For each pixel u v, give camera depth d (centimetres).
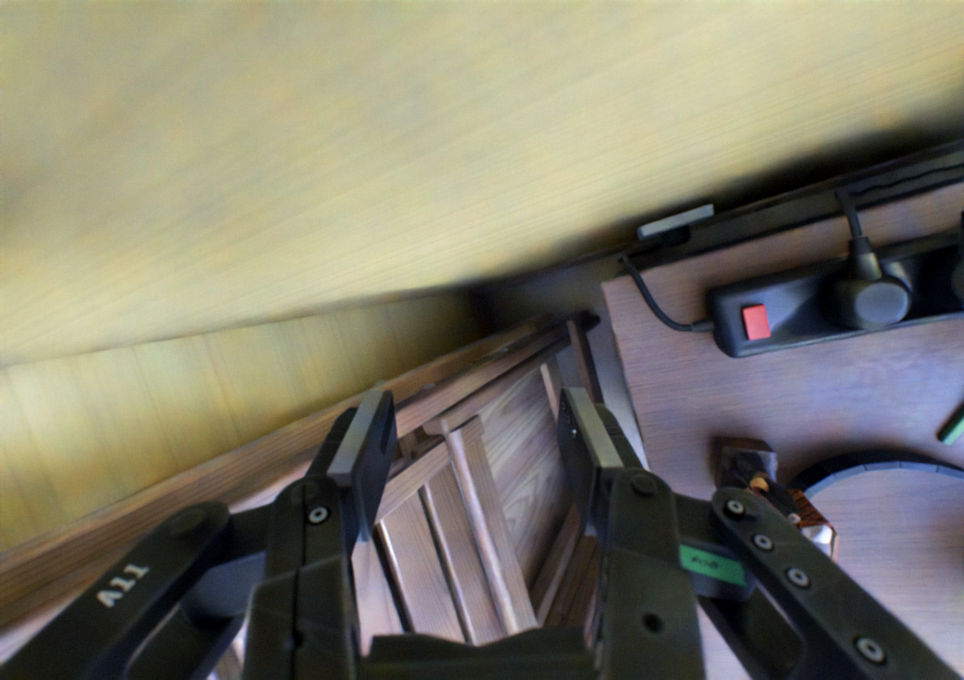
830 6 8.3
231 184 8.6
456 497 38.8
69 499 23.1
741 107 13.4
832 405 29.4
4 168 6.1
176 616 7.2
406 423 32.0
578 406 10.7
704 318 29.8
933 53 13.6
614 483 7.9
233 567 6.8
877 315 22.5
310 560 6.3
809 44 9.9
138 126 6.0
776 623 7.3
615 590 5.4
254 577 7.1
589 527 9.3
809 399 29.8
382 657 5.2
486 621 39.0
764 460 29.2
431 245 22.3
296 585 5.4
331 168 9.2
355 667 5.1
